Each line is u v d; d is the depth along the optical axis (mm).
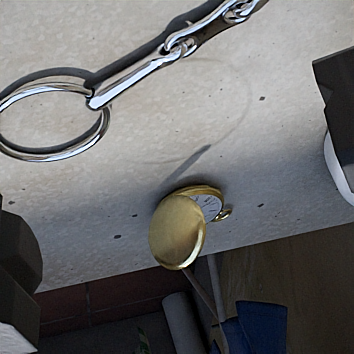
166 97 466
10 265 112
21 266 114
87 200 524
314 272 1415
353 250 1232
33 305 113
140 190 531
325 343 1432
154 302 2476
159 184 532
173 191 537
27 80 426
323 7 443
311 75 486
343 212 627
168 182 533
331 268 1334
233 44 447
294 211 606
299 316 1541
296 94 497
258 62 464
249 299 1863
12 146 463
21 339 108
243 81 474
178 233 519
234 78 469
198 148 513
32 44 407
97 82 441
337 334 1367
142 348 1197
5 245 113
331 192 599
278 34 450
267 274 1688
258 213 594
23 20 394
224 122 499
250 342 710
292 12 440
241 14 413
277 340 712
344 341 1342
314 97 504
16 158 464
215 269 1532
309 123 524
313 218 622
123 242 575
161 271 2338
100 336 2474
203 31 420
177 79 457
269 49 458
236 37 443
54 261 570
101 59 429
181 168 524
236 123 503
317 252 1382
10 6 385
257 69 469
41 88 423
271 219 606
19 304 109
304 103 506
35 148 470
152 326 2500
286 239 1526
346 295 1294
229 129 506
